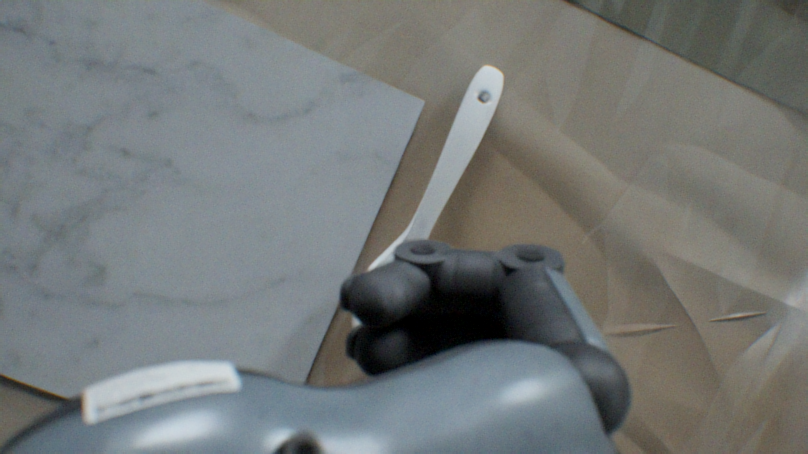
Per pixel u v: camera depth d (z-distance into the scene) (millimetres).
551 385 116
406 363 176
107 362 293
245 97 286
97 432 86
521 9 293
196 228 290
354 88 290
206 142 287
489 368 114
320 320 299
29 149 281
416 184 297
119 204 287
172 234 290
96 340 292
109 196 286
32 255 286
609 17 296
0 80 278
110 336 292
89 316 290
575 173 302
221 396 93
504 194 301
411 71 292
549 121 299
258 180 290
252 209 291
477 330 180
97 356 292
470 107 283
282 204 292
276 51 285
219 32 283
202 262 292
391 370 173
